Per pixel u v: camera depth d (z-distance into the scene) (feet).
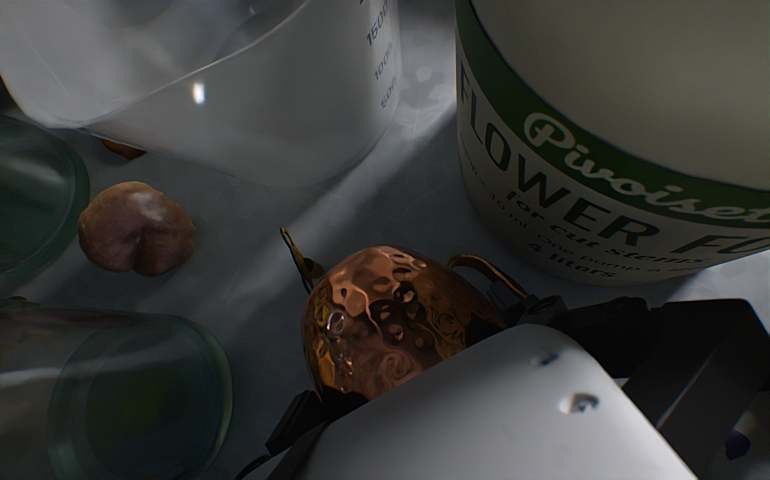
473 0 0.371
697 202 0.349
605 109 0.304
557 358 0.272
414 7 0.981
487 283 0.823
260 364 0.856
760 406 0.717
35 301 0.962
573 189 0.428
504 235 0.748
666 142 0.297
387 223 0.880
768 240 0.418
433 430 0.253
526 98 0.365
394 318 0.557
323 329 0.599
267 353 0.859
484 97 0.447
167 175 0.983
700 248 0.455
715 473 0.706
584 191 0.418
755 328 0.303
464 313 0.572
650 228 0.428
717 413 0.273
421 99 0.929
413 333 0.543
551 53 0.300
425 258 0.659
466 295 0.603
